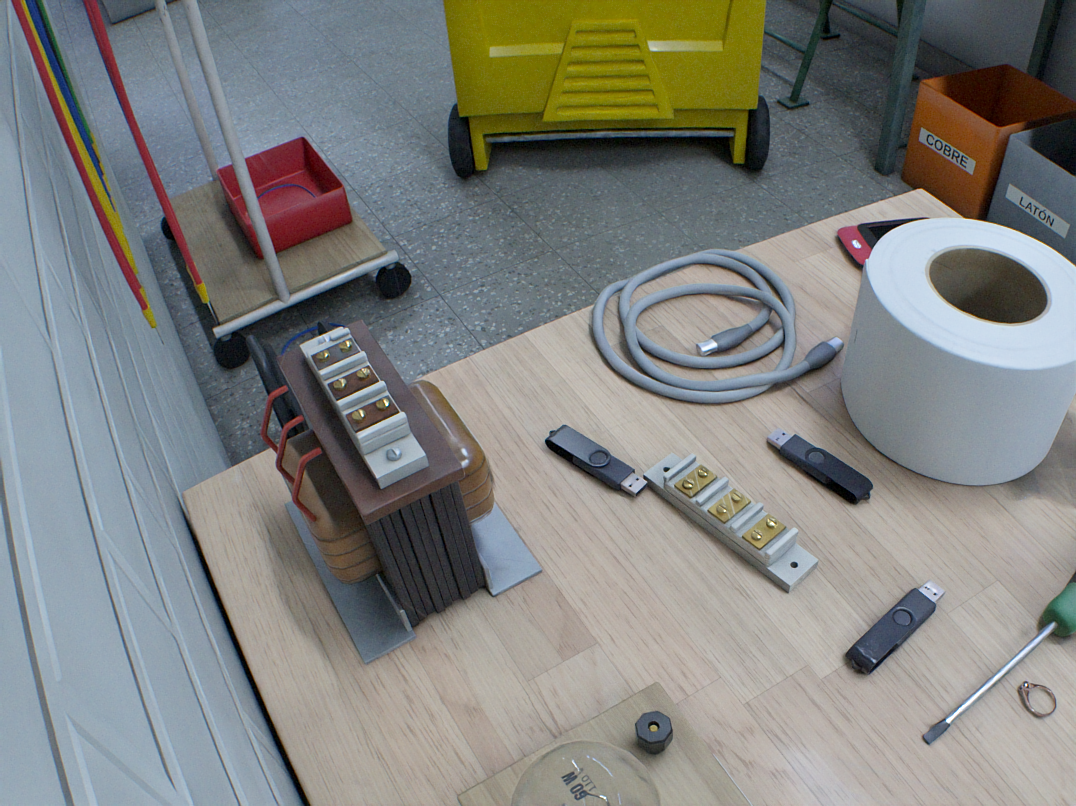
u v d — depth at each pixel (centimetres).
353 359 44.1
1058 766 47.3
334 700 48.5
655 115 207.3
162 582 38.2
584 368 62.9
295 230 186.8
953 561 54.6
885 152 225.4
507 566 53.2
